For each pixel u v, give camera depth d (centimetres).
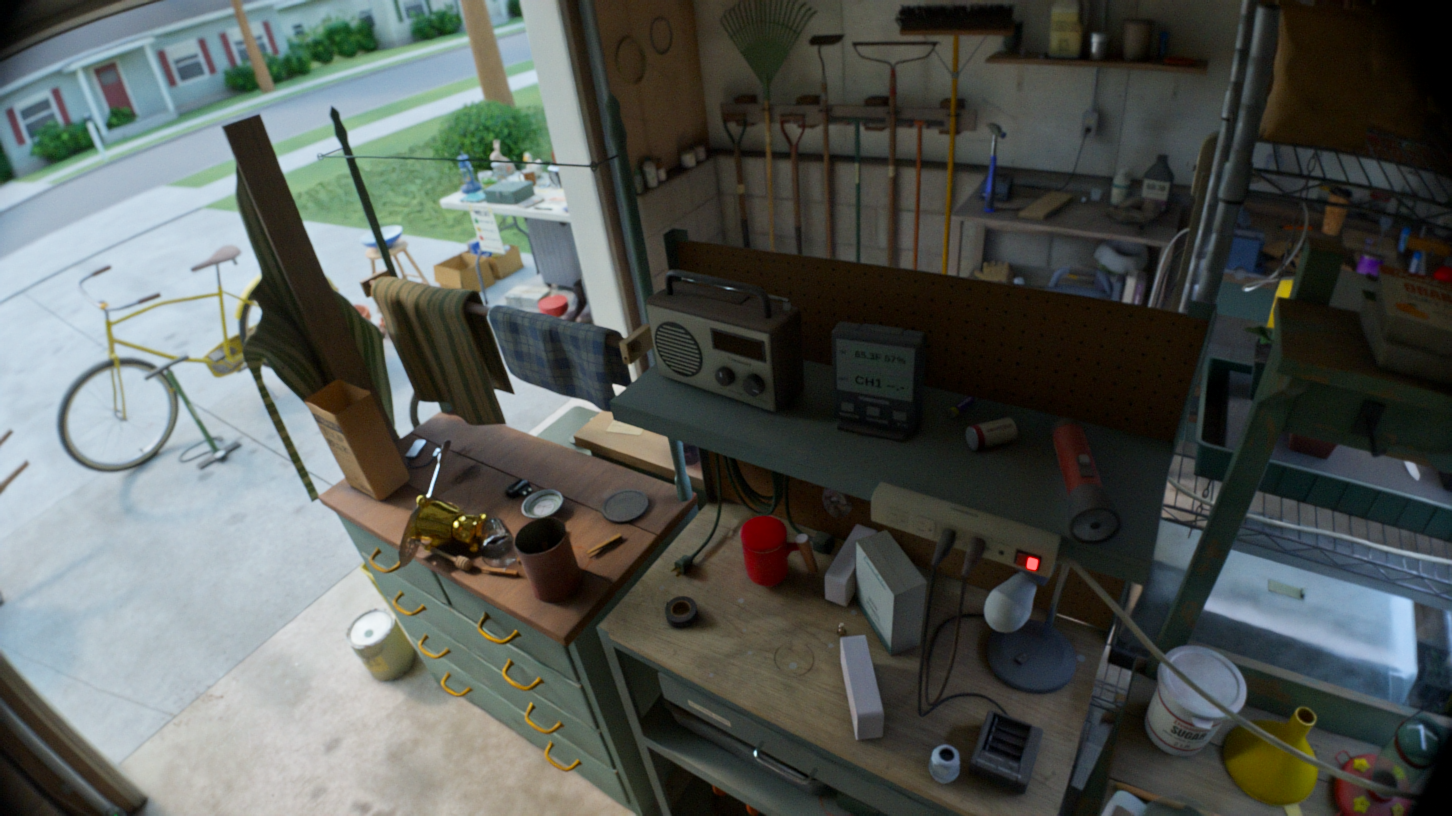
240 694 231.2
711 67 351.1
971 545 82.9
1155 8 234.6
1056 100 272.5
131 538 311.4
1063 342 92.9
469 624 165.5
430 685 227.8
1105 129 267.9
